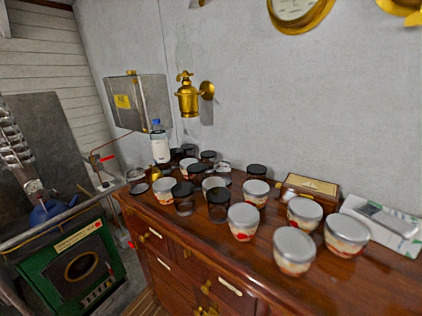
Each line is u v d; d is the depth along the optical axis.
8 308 0.920
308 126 0.621
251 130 0.758
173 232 0.523
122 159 1.668
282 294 0.350
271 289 0.359
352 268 0.417
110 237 1.000
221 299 0.528
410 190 0.523
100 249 0.948
